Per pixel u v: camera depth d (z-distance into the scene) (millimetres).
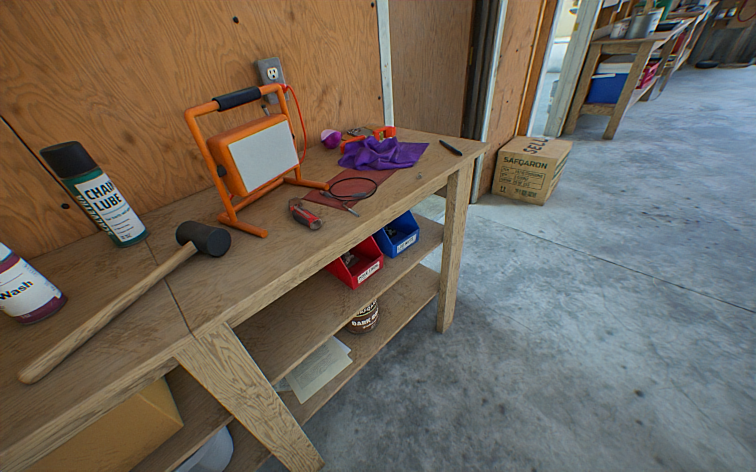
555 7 1934
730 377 1079
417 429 1070
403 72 2073
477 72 1713
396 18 1909
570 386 1123
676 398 1047
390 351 1337
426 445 1027
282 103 630
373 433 1078
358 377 1257
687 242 1650
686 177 2182
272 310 872
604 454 946
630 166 2417
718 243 1615
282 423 722
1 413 350
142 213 759
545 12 1975
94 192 551
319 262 636
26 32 524
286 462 816
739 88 3631
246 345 783
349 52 992
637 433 980
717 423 974
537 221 1978
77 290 526
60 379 378
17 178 586
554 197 2188
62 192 639
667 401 1043
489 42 1599
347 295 883
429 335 1378
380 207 629
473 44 1663
